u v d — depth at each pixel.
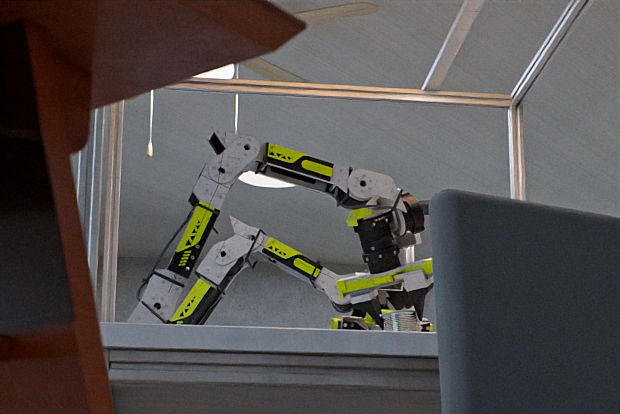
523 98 3.503
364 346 1.953
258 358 1.936
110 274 3.281
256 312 7.126
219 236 6.803
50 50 0.820
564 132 5.566
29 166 0.797
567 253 1.764
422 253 7.091
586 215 1.801
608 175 6.034
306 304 7.173
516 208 1.750
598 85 5.135
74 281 0.775
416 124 5.476
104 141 5.622
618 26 4.680
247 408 2.316
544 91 5.183
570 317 1.733
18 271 0.794
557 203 6.377
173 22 0.818
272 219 6.564
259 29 0.840
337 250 7.032
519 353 1.680
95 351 0.771
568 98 5.246
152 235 6.780
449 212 1.705
